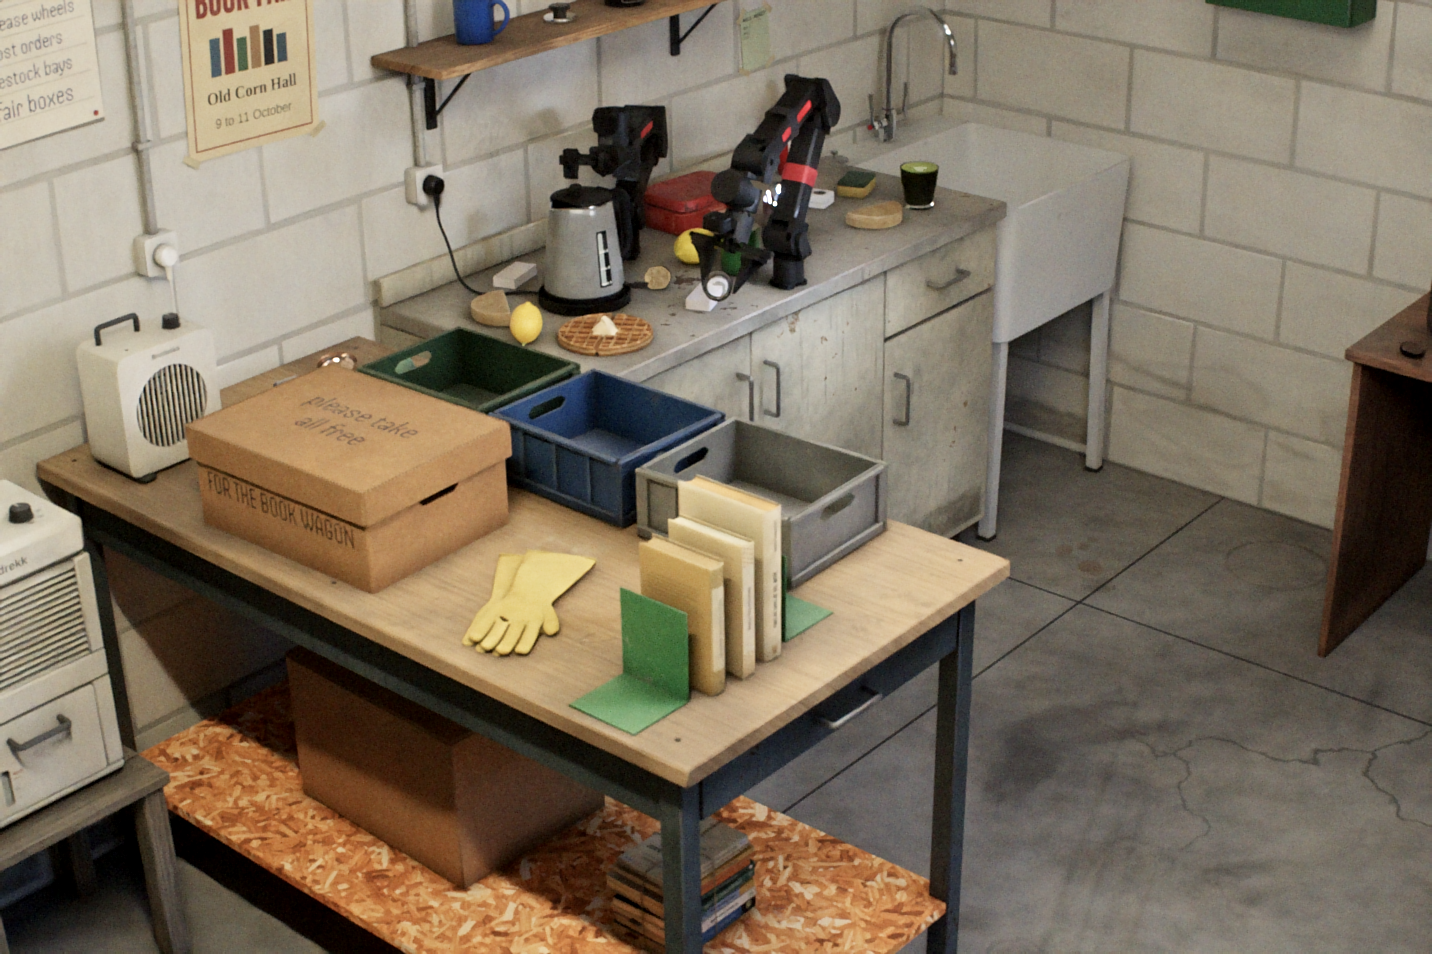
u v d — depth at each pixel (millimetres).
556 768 2982
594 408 3667
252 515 3304
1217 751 4289
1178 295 5236
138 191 3661
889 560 3252
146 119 3631
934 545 3295
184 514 3429
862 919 3462
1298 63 4799
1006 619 4806
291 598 3214
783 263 4185
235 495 3315
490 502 3334
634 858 3370
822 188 4791
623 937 3425
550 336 4000
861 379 4482
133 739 3871
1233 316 5152
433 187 4125
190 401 3632
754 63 4868
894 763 4280
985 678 4574
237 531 3348
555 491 3438
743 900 3464
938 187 4789
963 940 3752
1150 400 5401
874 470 3266
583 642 3040
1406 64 4619
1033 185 5347
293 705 3730
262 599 3343
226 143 3777
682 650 2858
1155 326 5312
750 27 4822
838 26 5079
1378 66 4668
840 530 3244
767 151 3973
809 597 3151
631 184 4373
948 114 5507
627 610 2904
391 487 3136
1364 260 4862
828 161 4977
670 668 2887
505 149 4337
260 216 3890
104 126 3567
